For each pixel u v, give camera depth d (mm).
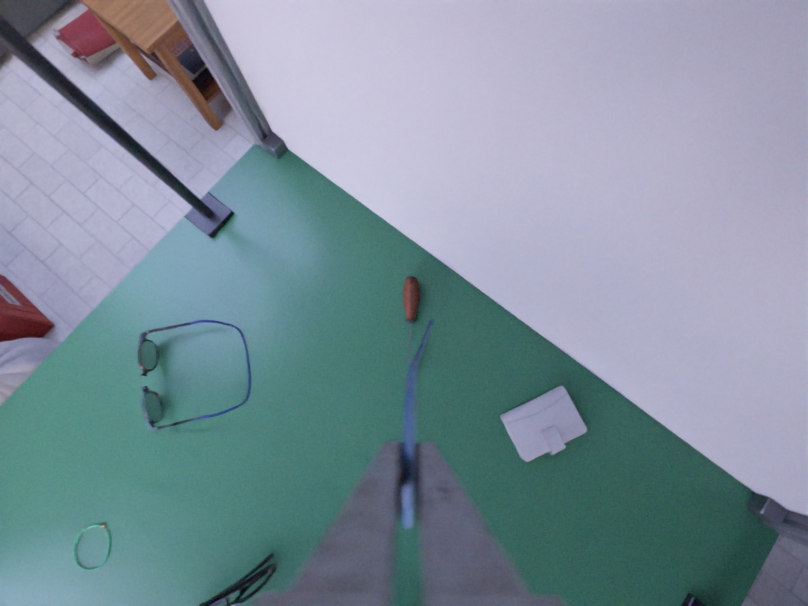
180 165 1530
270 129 652
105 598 537
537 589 535
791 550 1232
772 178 196
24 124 1573
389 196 552
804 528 505
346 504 125
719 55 169
